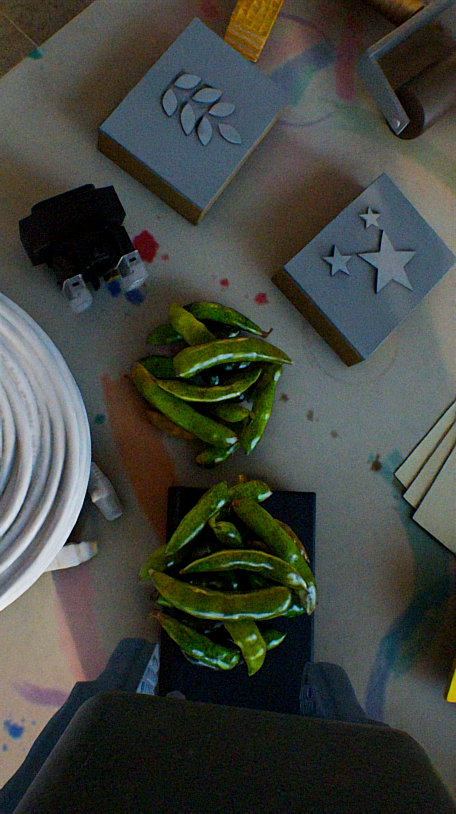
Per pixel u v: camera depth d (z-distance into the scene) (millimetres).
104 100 335
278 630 291
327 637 326
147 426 316
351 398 349
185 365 294
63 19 1150
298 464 335
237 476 325
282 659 289
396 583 340
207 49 331
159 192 329
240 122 330
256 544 289
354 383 351
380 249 340
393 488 348
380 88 355
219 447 316
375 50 347
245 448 314
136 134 313
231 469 324
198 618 276
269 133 359
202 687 278
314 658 322
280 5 344
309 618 296
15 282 308
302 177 361
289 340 344
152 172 316
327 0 383
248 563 266
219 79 330
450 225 384
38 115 324
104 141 317
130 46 343
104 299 319
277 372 330
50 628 290
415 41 397
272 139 359
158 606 305
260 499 291
